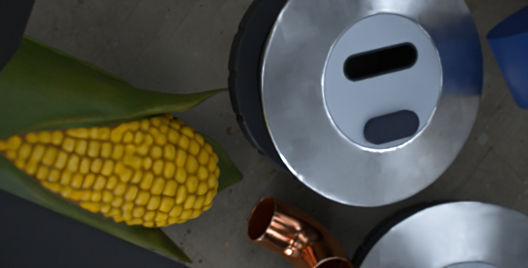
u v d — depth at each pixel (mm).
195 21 442
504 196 455
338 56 384
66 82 392
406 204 452
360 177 395
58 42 439
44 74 392
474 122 412
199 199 406
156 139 397
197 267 448
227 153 446
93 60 440
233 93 410
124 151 392
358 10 386
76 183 389
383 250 405
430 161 405
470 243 405
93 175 390
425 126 400
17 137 382
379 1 389
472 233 406
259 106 409
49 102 386
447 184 453
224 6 443
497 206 408
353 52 386
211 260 448
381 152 394
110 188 393
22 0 94
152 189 396
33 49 404
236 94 408
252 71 407
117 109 392
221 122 445
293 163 386
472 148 453
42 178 388
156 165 395
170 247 420
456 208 407
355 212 451
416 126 395
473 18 450
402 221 406
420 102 398
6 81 386
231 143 446
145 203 398
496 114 453
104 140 391
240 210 448
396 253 405
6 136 380
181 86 443
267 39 406
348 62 448
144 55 442
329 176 391
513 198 455
